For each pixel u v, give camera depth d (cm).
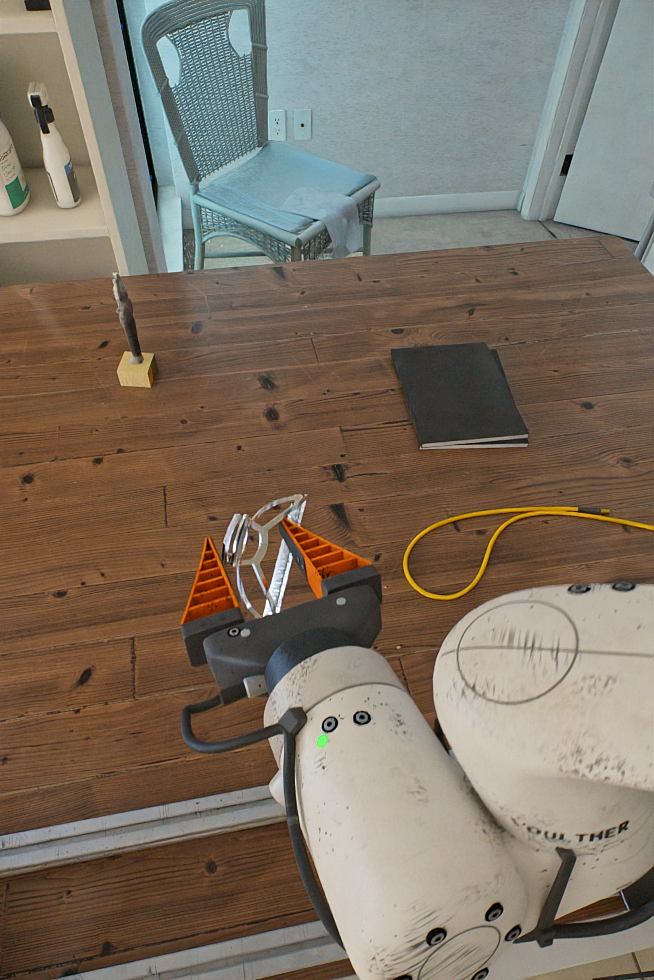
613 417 103.4
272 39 230.7
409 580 82.5
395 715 29.1
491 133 268.7
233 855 62.6
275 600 51.0
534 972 57.4
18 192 127.3
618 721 19.1
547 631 22.1
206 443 98.0
